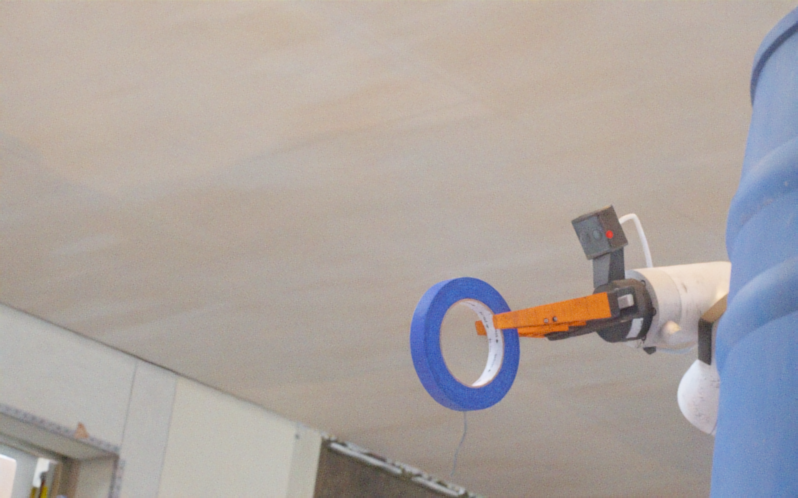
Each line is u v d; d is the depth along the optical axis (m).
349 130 5.158
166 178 5.572
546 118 4.959
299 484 7.336
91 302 6.528
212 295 6.334
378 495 7.619
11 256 6.252
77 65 5.023
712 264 2.318
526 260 5.768
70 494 6.989
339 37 4.722
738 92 4.717
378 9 4.581
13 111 5.310
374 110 5.039
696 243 5.513
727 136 4.923
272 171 5.442
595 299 2.188
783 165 1.601
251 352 6.764
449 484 7.810
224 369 6.956
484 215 5.525
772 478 1.521
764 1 4.338
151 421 6.952
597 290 2.269
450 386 2.118
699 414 2.302
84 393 6.791
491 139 5.101
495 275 5.897
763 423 1.547
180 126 5.263
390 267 5.943
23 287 6.484
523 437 7.208
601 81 4.753
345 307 6.281
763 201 1.625
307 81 4.944
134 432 6.900
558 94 4.839
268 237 5.856
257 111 5.127
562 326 2.237
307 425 7.398
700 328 2.270
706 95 4.749
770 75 1.687
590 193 5.313
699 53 4.575
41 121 5.344
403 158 5.266
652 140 4.993
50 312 6.662
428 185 5.396
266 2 4.617
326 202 5.581
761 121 1.677
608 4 4.432
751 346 1.592
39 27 4.868
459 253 5.784
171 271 6.194
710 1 4.367
